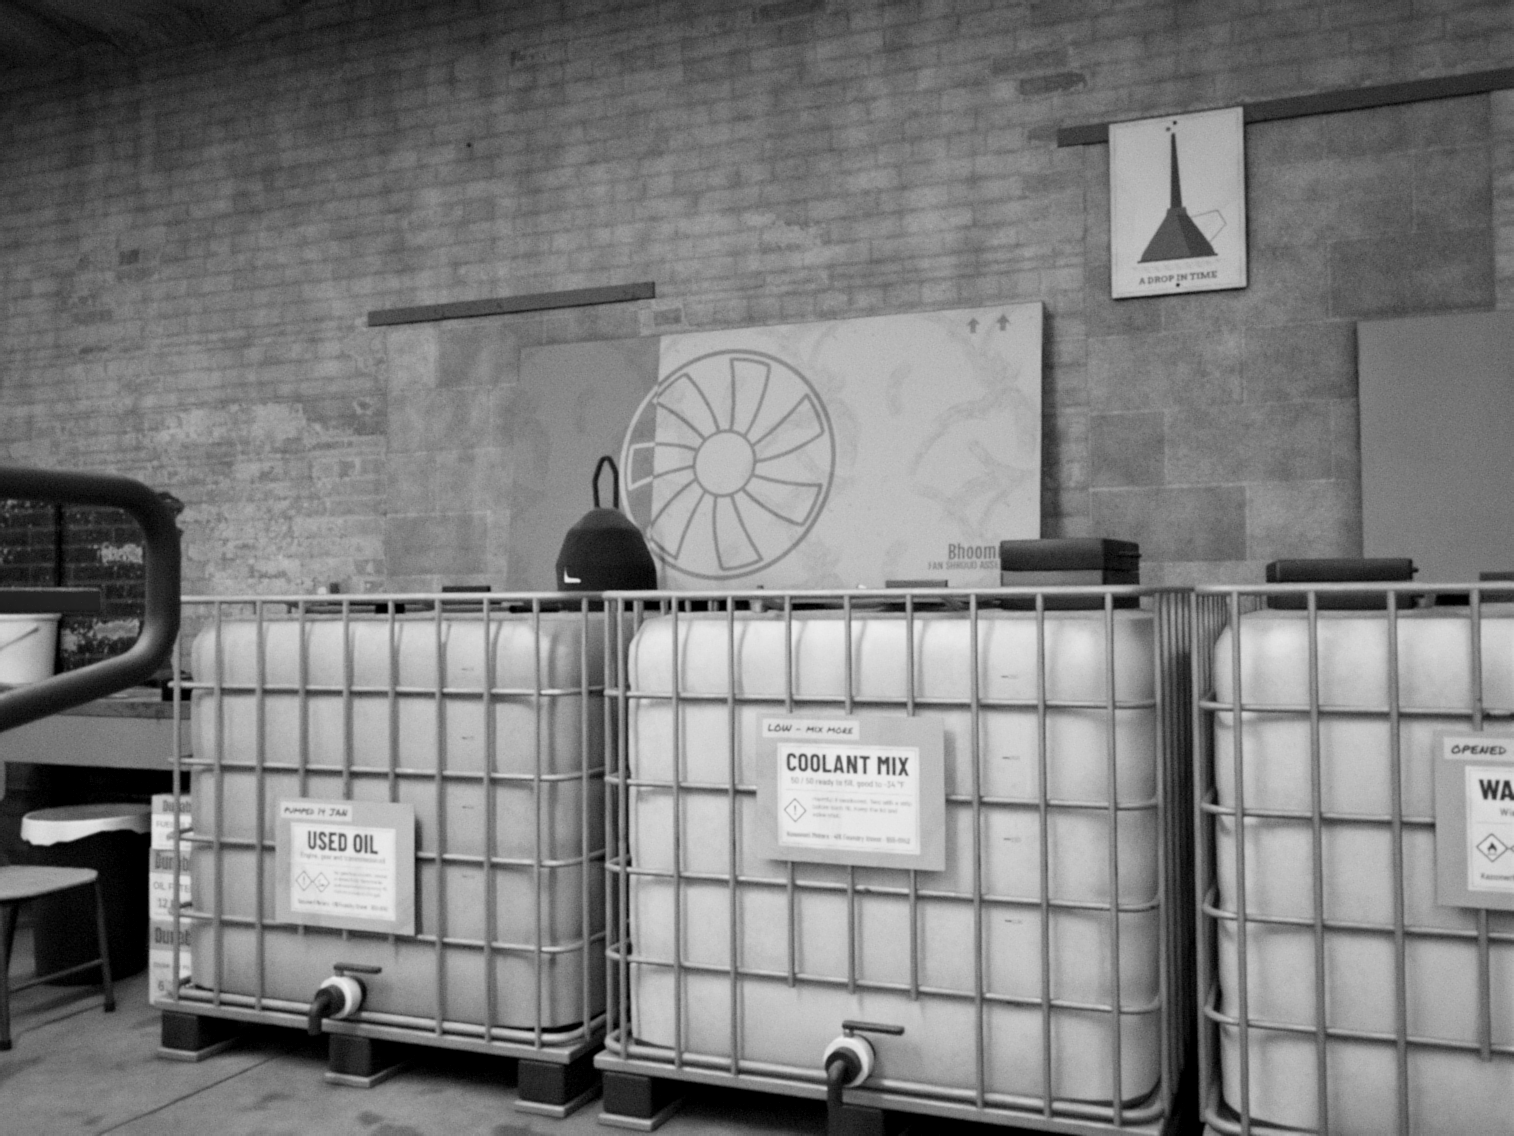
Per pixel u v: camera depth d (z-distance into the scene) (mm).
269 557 4800
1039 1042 2673
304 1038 3622
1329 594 2481
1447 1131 2403
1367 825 2465
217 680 3431
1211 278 3615
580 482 4219
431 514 4551
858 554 3845
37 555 5220
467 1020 3173
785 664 2866
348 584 4667
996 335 3786
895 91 3975
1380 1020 2447
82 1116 3085
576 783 3176
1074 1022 2653
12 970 4320
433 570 4538
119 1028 3721
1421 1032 2425
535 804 3083
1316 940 2462
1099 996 2651
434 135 4581
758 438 4011
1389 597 2431
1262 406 3576
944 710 2762
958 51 3907
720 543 4010
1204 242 3624
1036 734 2690
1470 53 3412
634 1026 3047
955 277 3898
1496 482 3273
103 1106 3145
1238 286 3589
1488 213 3387
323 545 4710
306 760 3363
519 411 4343
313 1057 3470
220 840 3427
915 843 2741
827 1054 2767
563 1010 3138
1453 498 3303
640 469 4145
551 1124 3013
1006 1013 2698
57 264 5217
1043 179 3807
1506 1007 2373
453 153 4548
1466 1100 2393
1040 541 3114
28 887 3685
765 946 2895
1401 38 3473
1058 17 3802
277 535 4788
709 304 4183
